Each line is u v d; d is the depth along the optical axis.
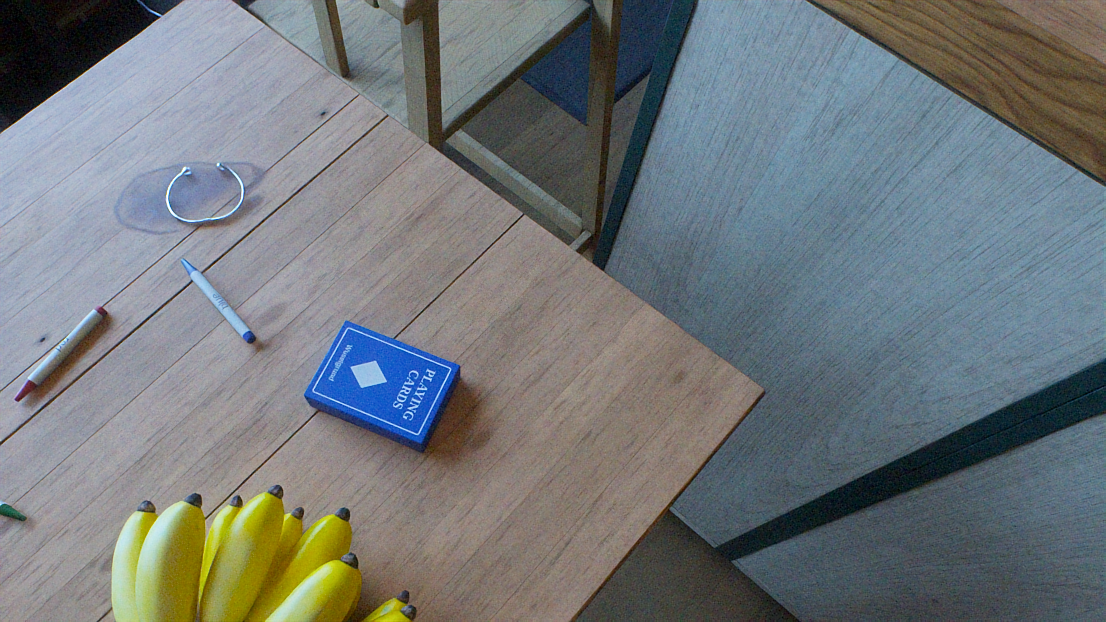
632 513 0.421
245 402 0.443
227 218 0.483
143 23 1.444
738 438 0.797
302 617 0.331
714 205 0.561
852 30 0.389
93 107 0.515
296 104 0.516
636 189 0.614
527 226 0.484
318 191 0.492
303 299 0.466
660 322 0.461
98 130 0.509
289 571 0.364
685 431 0.437
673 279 0.669
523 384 0.447
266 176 0.496
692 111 0.509
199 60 0.529
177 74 0.525
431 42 0.594
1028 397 0.478
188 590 0.341
